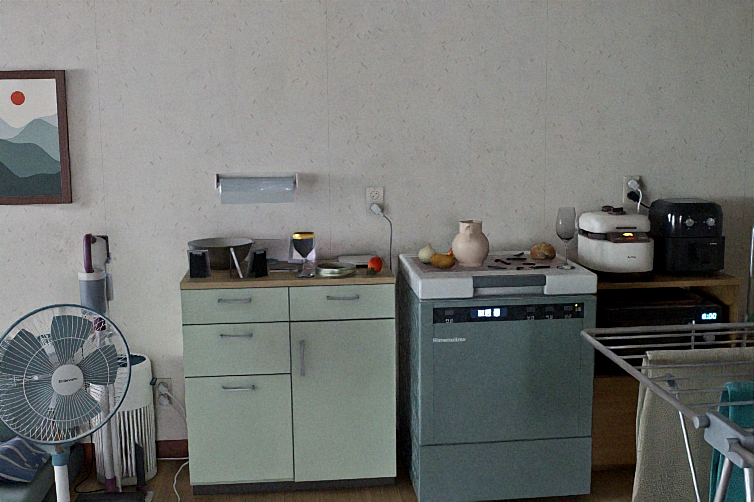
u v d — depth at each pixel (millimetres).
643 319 3451
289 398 3304
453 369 3157
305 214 3670
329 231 3692
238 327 3241
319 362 3295
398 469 3625
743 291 3938
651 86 3746
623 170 3790
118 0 3458
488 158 3718
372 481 3454
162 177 3583
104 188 3564
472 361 3160
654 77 3742
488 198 3744
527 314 3155
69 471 3422
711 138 3811
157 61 3510
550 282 3142
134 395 3425
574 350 3196
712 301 3684
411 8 3587
